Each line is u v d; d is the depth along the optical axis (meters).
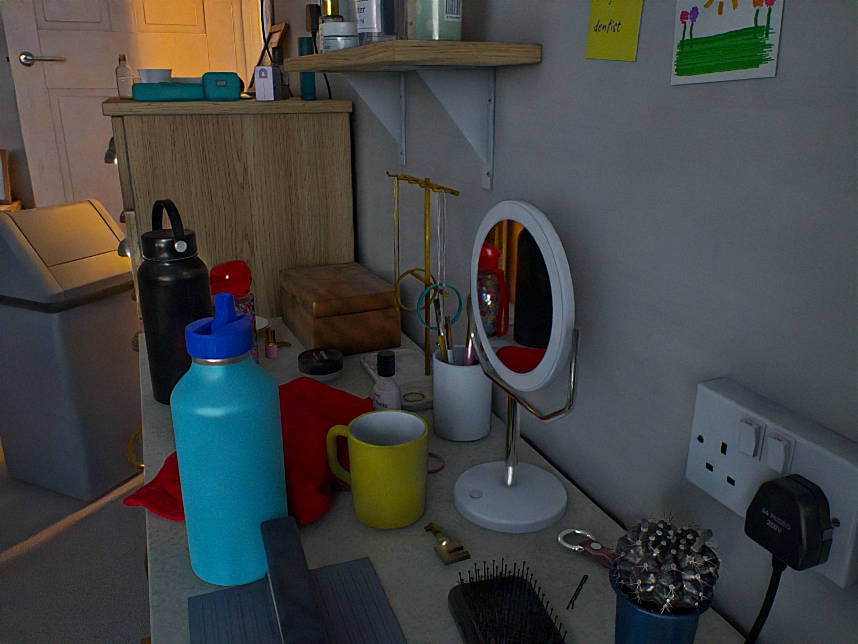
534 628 0.528
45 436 2.043
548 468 0.800
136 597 1.690
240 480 0.579
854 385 0.458
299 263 1.427
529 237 0.621
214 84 1.288
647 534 0.480
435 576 0.624
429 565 0.638
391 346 1.162
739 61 0.510
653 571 0.458
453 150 0.992
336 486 0.764
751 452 0.500
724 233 0.545
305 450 0.711
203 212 1.327
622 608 0.484
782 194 0.491
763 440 0.496
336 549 0.660
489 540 0.673
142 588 1.721
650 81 0.601
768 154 0.498
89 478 2.044
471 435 0.856
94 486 2.064
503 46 0.731
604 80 0.659
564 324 0.586
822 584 0.500
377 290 1.137
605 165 0.673
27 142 2.596
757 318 0.525
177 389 0.578
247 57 2.819
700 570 0.458
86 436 2.014
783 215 0.493
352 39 1.030
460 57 0.717
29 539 1.907
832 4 0.440
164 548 0.662
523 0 0.774
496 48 0.728
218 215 1.339
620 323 0.681
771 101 0.490
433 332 1.150
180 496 0.704
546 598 0.597
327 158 1.385
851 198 0.444
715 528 0.594
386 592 0.604
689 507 0.621
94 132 2.673
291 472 0.668
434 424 0.875
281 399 0.870
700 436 0.553
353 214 1.505
